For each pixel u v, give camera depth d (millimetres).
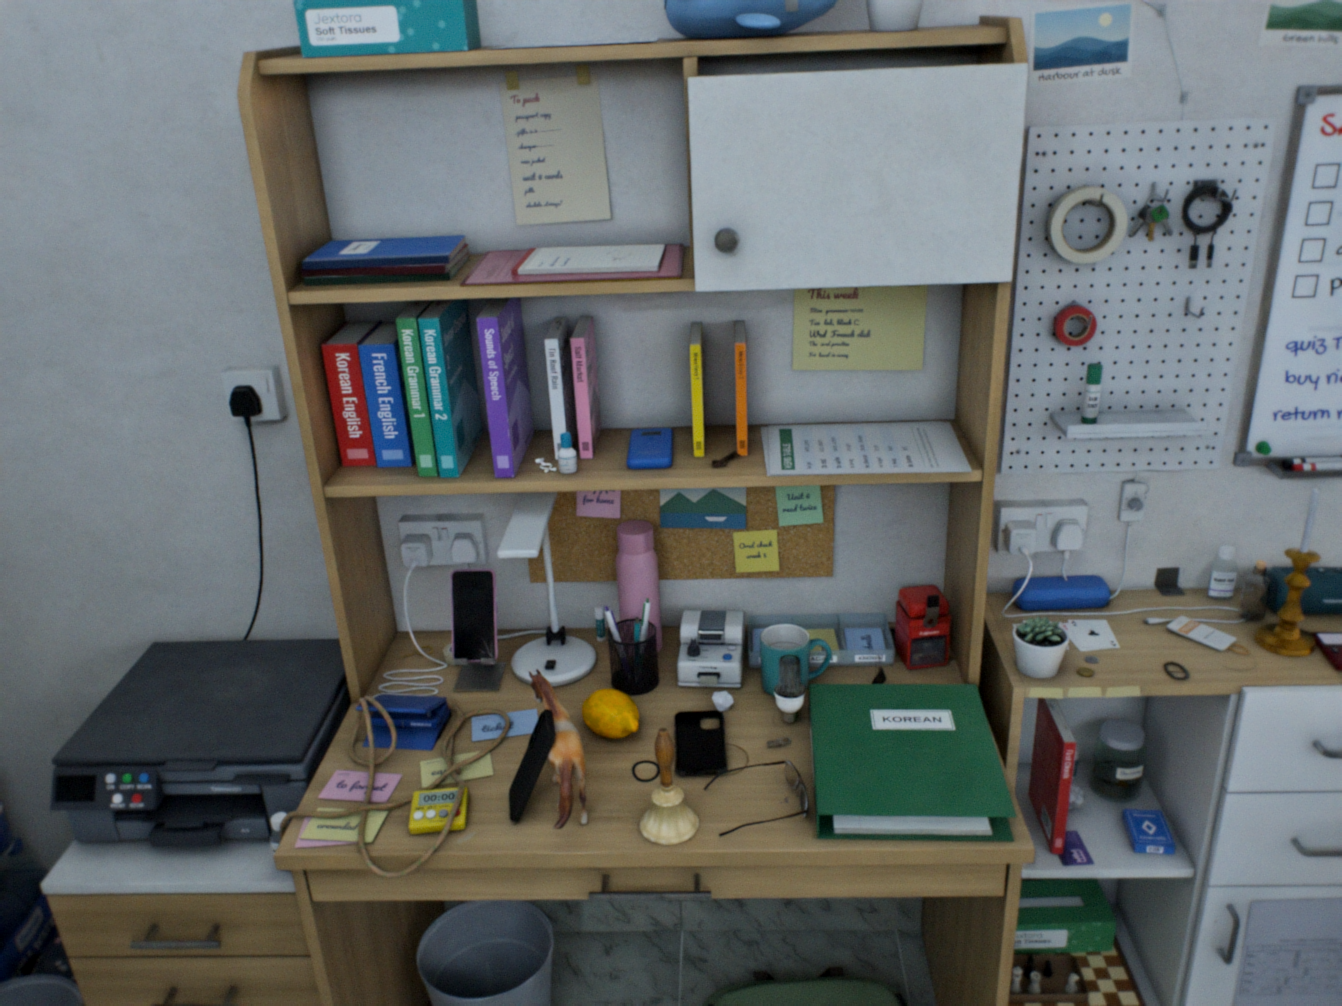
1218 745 1791
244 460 1982
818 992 2085
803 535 1983
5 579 2097
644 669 1946
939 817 1557
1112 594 1997
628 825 1585
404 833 1589
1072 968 2133
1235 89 1679
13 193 1804
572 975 2292
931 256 1537
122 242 1831
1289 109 1688
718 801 1624
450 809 1602
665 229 1777
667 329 1843
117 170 1784
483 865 1553
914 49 1657
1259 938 1908
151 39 1702
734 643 1920
